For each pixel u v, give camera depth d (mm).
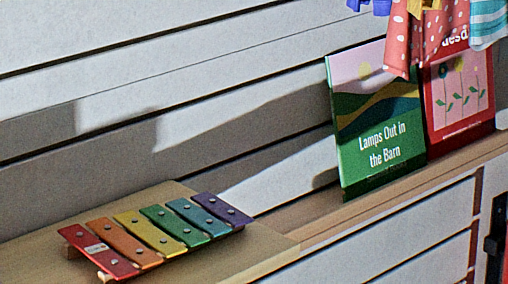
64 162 1247
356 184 1543
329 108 1547
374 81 1568
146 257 1129
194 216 1215
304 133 1531
